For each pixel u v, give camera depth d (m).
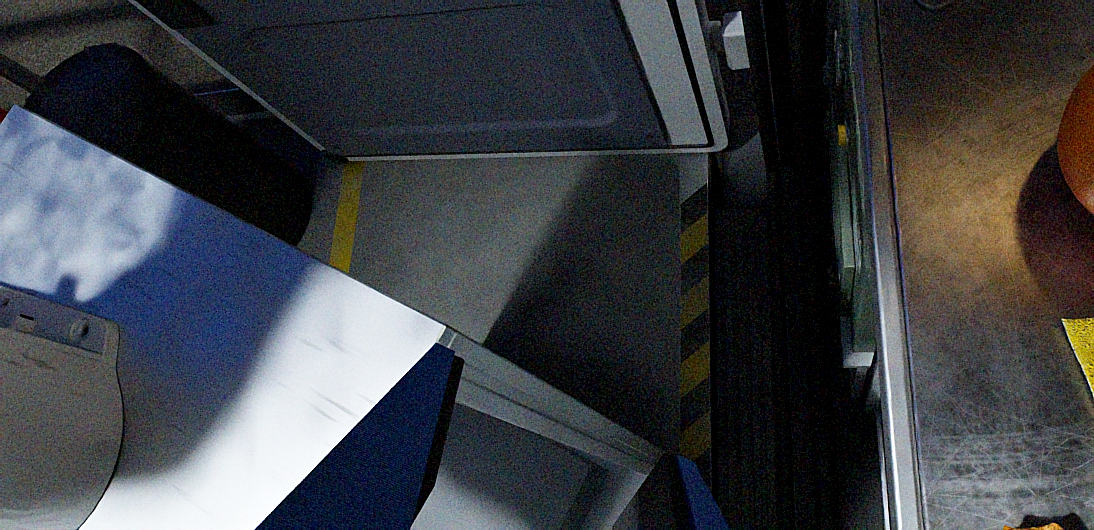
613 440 0.886
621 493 1.199
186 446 0.491
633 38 1.165
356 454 0.092
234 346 0.505
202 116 1.464
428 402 0.109
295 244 1.722
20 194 0.613
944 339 0.385
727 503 1.293
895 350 0.390
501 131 1.482
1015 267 0.386
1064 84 0.407
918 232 0.405
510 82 1.326
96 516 0.494
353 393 0.468
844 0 0.805
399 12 1.153
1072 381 0.363
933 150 0.417
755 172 1.494
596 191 1.549
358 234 1.687
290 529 0.077
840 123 0.892
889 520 1.108
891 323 0.395
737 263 1.421
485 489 1.161
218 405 0.494
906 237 0.406
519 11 1.132
